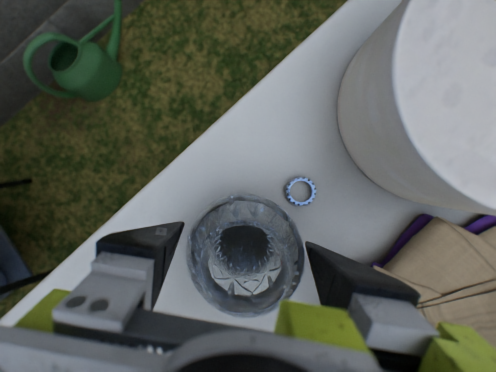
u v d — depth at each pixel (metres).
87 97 0.911
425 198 0.141
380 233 0.175
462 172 0.107
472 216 0.169
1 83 0.851
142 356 0.065
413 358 0.082
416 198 0.151
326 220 0.179
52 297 0.088
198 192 0.190
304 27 0.876
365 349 0.062
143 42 0.942
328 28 0.179
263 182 0.184
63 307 0.072
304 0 0.875
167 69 0.932
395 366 0.081
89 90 0.867
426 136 0.108
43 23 0.776
